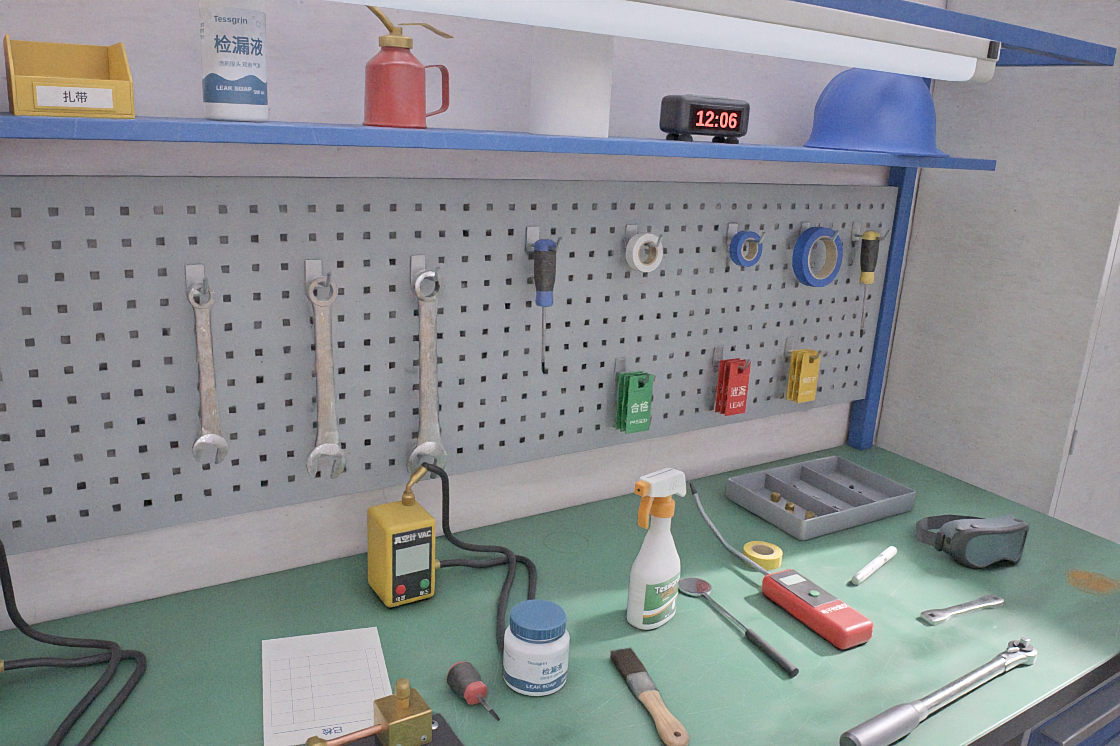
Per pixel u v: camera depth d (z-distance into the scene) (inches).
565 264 54.06
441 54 47.69
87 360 40.76
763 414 67.86
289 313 45.48
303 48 43.70
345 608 47.10
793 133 63.66
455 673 40.25
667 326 59.99
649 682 41.45
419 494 54.54
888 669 44.30
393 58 40.79
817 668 44.11
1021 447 67.54
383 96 40.99
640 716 39.80
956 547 55.27
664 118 51.17
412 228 47.94
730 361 61.60
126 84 32.55
